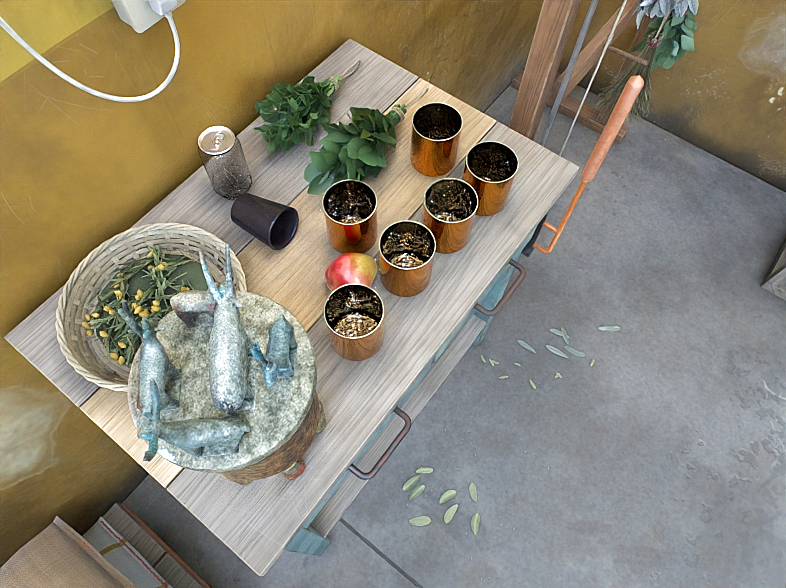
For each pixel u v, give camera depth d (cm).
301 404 53.0
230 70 90.7
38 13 62.1
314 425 67.2
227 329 48.8
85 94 72.3
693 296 175.0
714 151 198.7
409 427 85.5
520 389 161.5
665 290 175.8
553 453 153.7
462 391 161.1
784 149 182.4
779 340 168.8
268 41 94.1
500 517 146.2
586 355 166.2
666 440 155.4
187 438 47.0
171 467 74.1
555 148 200.4
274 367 48.5
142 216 93.3
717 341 168.5
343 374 79.9
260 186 94.0
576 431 156.3
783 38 159.4
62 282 87.2
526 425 157.0
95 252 83.3
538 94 99.4
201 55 84.1
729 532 145.2
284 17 93.9
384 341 82.1
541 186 94.6
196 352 55.2
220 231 90.1
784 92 169.7
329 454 75.0
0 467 100.1
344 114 101.1
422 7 128.8
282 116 93.0
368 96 103.1
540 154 97.6
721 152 197.3
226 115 96.0
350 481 131.8
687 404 159.9
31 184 73.3
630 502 148.3
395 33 125.6
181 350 55.3
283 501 72.4
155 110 83.0
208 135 83.9
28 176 72.3
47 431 105.2
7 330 83.8
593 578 140.3
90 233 86.2
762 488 150.1
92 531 115.1
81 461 120.5
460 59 163.1
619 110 92.5
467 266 87.7
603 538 144.4
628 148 200.6
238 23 86.5
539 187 94.5
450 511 146.8
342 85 104.2
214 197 93.0
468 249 89.1
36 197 75.0
